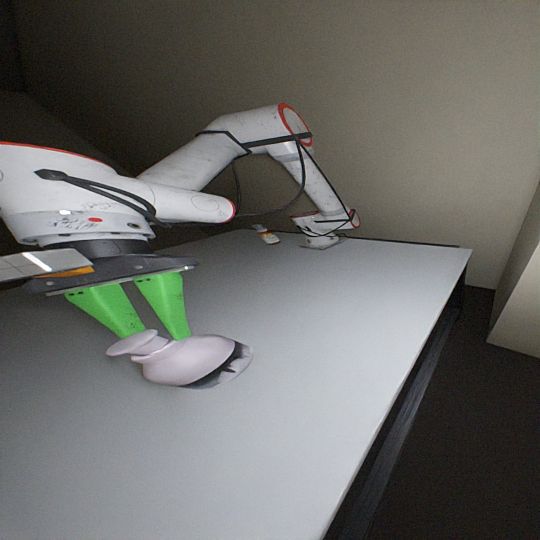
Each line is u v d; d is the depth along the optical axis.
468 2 0.456
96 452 0.232
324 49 0.637
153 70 0.990
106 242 0.187
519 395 0.696
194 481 0.199
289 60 0.704
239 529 0.168
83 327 0.476
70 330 0.471
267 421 0.243
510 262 0.851
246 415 0.252
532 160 0.645
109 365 0.355
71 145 2.029
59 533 0.177
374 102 0.699
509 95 0.548
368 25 0.553
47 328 0.490
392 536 0.456
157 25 0.799
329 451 0.209
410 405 0.574
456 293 0.841
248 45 0.720
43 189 0.169
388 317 0.391
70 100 1.571
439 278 0.505
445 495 0.504
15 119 1.780
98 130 1.796
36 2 0.953
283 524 0.168
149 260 0.192
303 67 0.703
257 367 0.317
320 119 0.833
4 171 0.161
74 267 0.146
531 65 0.491
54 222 0.168
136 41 0.898
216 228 2.728
